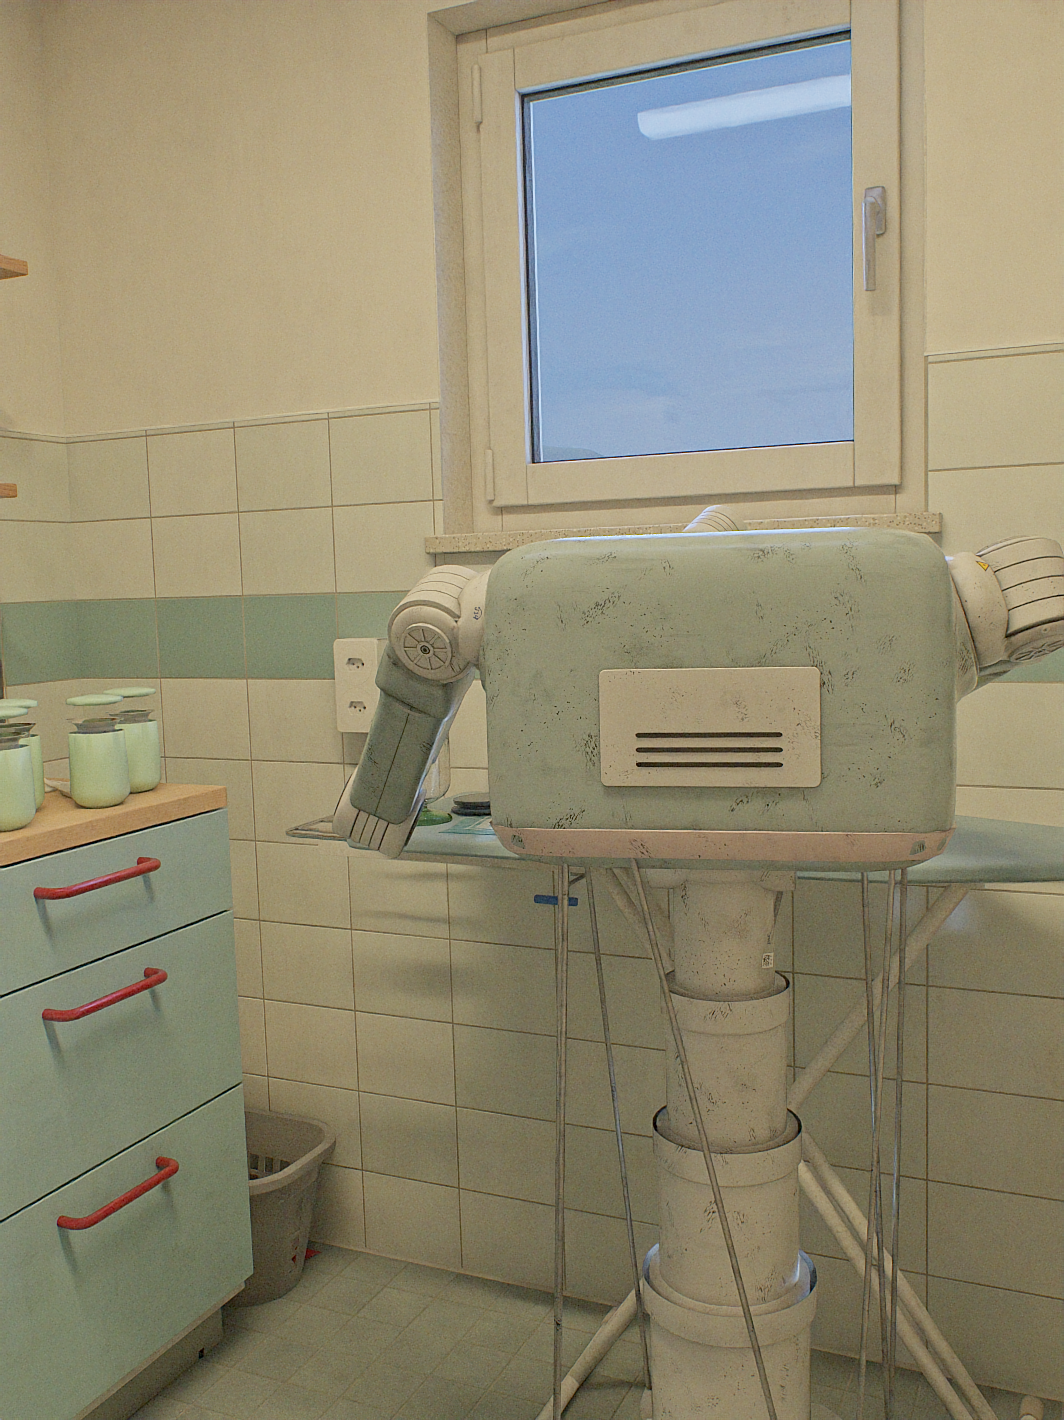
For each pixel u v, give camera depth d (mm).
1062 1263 1911
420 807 1555
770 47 2012
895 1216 1327
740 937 1241
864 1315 1151
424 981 2316
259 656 2390
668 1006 1177
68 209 2474
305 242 2267
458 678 1338
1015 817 1874
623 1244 2206
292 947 2427
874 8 1921
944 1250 1981
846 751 1123
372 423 2243
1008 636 1205
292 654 2360
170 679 2482
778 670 1127
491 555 2175
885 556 1108
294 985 2435
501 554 2168
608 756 1166
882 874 1534
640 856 1175
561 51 2125
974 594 1180
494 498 2255
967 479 1854
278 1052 2466
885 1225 2015
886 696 1113
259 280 2314
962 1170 1958
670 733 1152
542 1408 1950
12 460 2407
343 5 2190
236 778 2441
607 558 1161
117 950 1818
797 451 2034
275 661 2377
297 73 2240
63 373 2519
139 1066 1861
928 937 1693
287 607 2354
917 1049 1967
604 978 2170
